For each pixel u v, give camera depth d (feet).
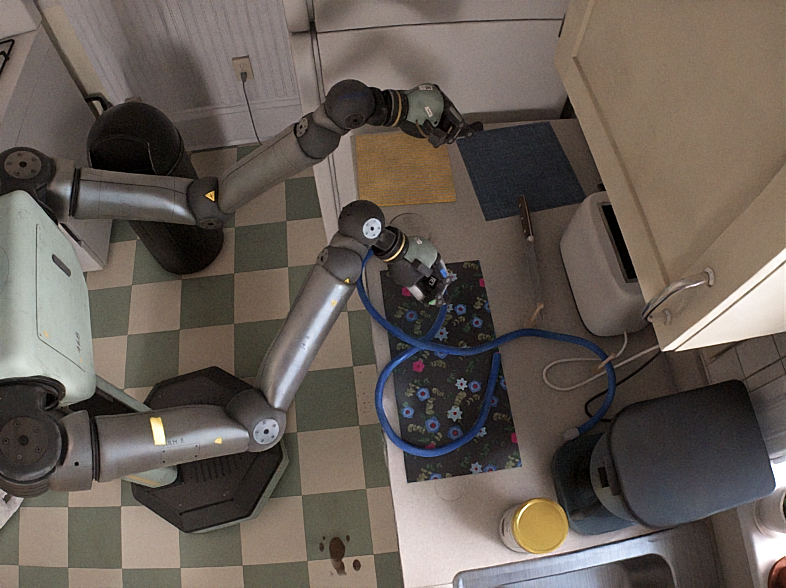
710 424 2.436
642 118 1.976
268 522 5.922
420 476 3.334
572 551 3.111
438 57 4.118
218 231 7.264
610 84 2.187
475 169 4.390
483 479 3.329
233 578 5.630
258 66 7.119
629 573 3.563
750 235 1.413
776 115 1.258
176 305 7.126
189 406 2.564
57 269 2.574
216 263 7.408
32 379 2.127
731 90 1.427
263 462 5.507
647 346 3.712
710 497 2.280
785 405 2.473
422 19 3.770
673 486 2.312
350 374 6.714
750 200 1.425
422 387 3.591
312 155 2.819
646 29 1.825
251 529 5.882
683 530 3.130
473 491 3.296
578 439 3.319
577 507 3.129
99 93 7.040
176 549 5.753
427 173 4.355
